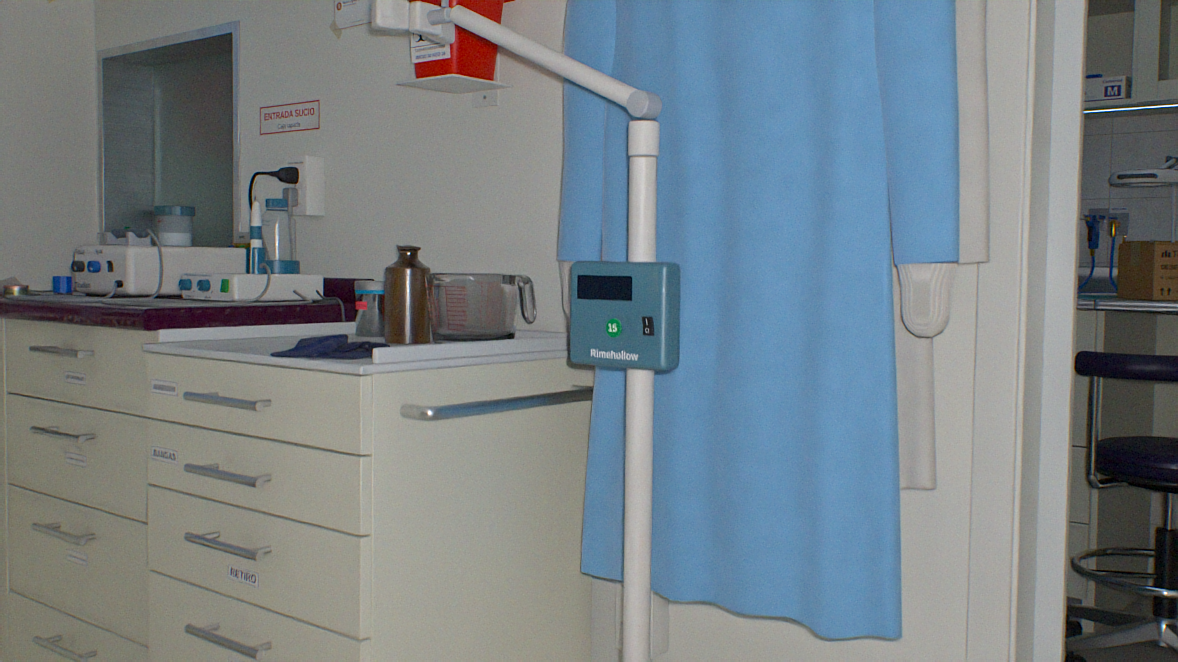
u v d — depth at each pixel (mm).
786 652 1595
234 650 1520
